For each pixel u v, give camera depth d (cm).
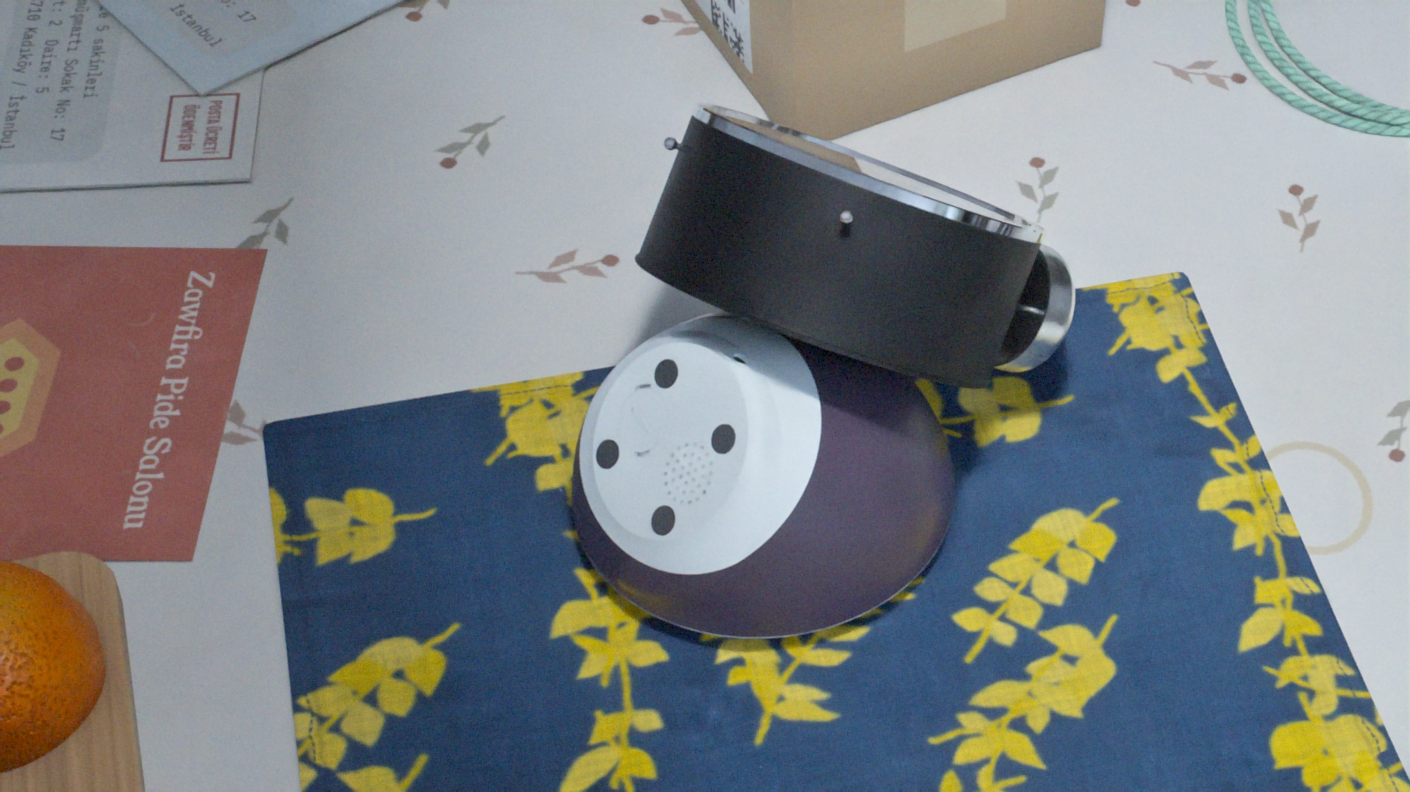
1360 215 112.5
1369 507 101.8
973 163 112.5
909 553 95.5
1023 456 101.8
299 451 98.7
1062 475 101.3
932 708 93.6
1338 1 121.9
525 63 114.2
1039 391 104.1
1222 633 97.0
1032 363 99.4
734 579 92.3
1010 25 114.1
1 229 105.0
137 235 105.4
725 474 91.8
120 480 97.0
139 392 99.9
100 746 88.0
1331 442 103.8
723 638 94.8
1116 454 102.3
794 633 94.0
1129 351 105.9
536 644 93.9
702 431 92.6
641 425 93.9
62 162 107.2
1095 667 95.4
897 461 94.9
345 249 105.9
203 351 101.5
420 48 114.2
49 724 87.2
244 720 90.8
